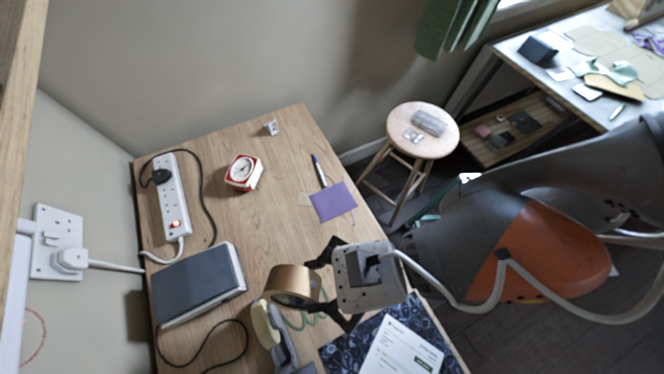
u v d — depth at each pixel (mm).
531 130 1503
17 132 182
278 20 649
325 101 1007
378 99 1174
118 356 447
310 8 661
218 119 829
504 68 1337
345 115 1158
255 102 842
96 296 455
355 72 947
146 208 668
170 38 569
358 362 501
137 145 767
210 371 494
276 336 464
